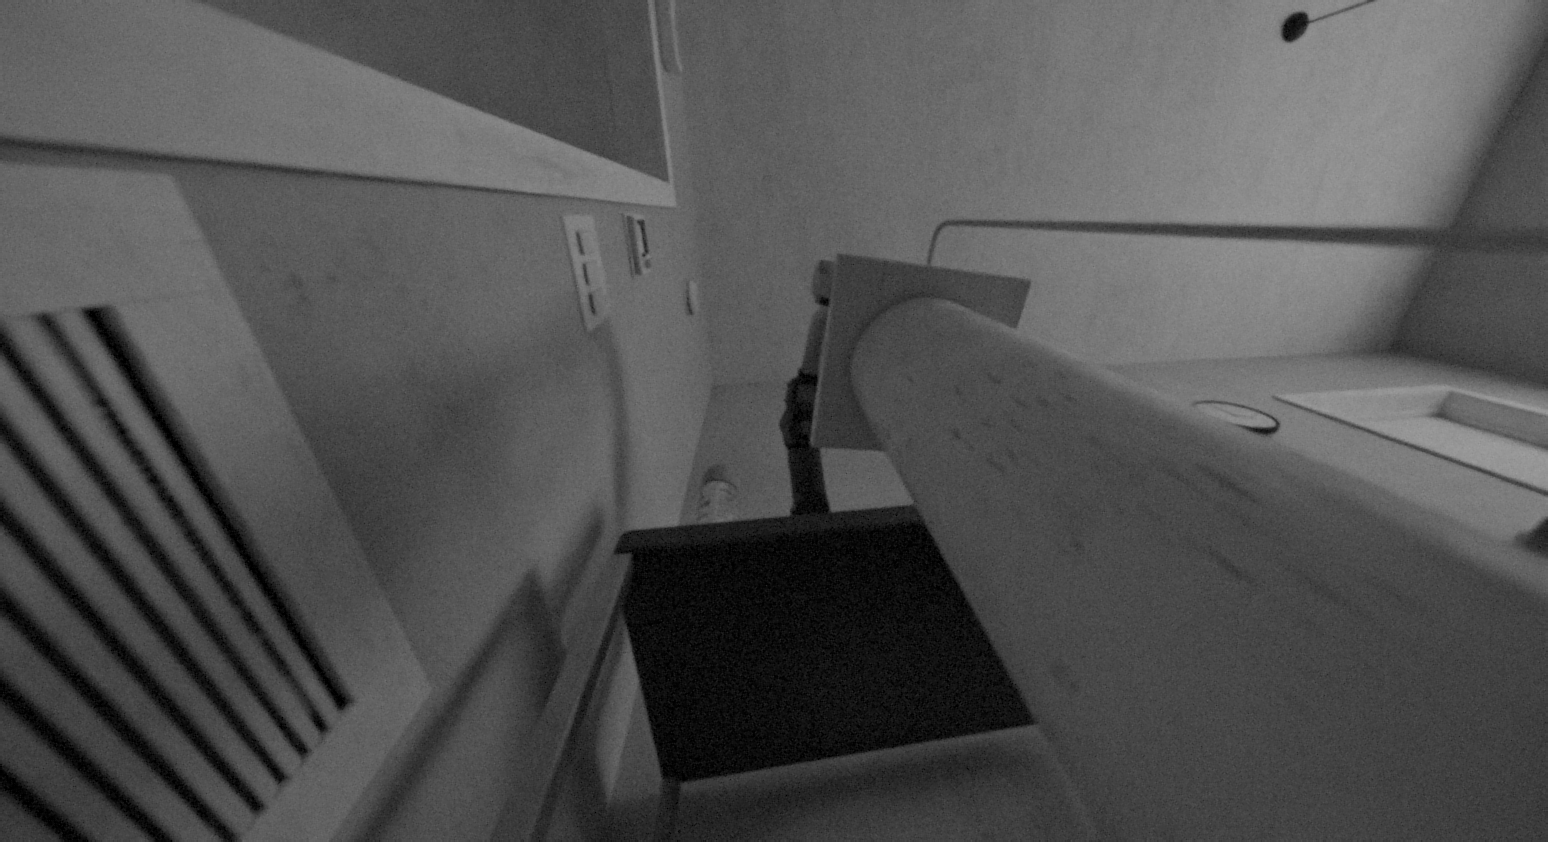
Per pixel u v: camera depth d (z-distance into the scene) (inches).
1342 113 91.98
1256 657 3.41
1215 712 3.42
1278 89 88.28
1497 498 56.22
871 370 12.58
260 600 9.17
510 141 19.10
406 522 13.24
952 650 25.34
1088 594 4.63
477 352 17.00
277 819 9.13
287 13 64.17
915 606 23.54
